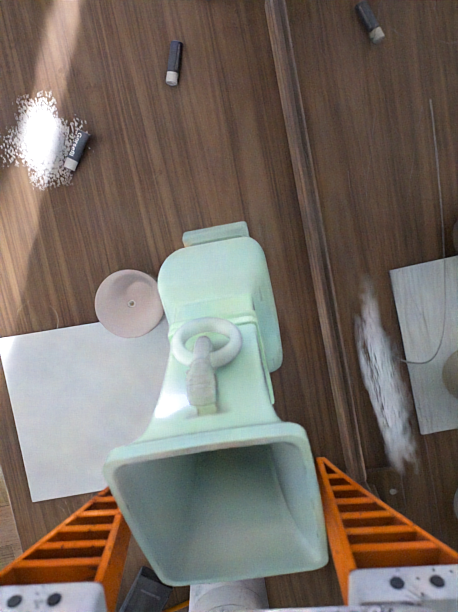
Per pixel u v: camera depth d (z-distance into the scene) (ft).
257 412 0.643
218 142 2.117
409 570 0.531
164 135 2.106
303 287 2.197
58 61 2.059
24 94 2.068
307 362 2.234
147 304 1.865
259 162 2.132
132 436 2.229
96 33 2.052
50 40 2.049
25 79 2.062
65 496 2.249
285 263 2.182
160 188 2.129
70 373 2.189
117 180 2.119
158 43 2.065
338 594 2.362
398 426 1.140
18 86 2.064
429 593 0.504
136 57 2.068
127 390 2.206
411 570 0.531
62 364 2.183
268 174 2.138
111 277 1.829
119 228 2.141
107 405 2.210
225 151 2.122
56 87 2.070
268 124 2.116
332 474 0.699
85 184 2.116
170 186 2.129
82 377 2.192
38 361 2.178
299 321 2.213
